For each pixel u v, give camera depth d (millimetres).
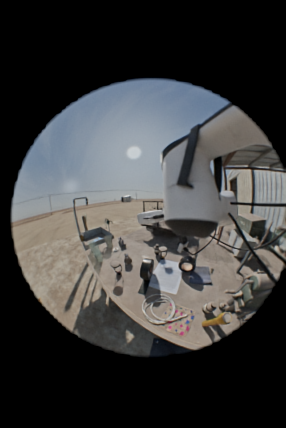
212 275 350
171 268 513
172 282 382
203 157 77
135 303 238
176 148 86
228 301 320
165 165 107
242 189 2891
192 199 76
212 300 178
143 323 98
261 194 1212
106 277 388
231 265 970
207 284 296
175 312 177
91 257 555
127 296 277
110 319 322
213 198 71
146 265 399
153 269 517
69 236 2340
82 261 1279
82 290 593
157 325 118
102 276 386
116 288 319
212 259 1393
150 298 276
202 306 168
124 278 413
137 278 426
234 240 1378
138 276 445
